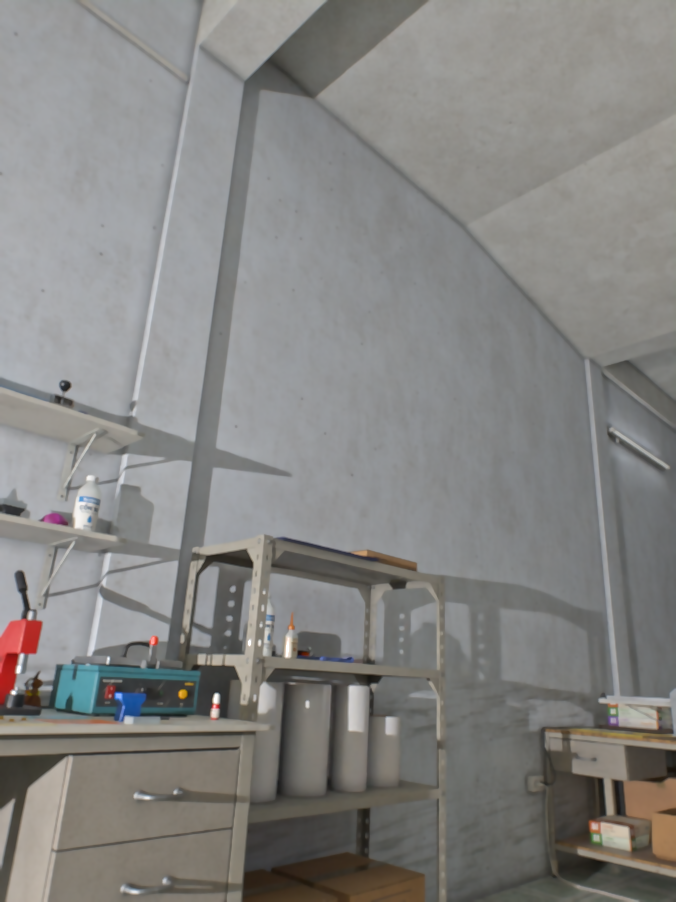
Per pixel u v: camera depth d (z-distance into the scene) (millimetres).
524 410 4331
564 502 4464
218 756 1520
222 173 2742
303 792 1982
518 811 3339
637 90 3248
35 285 2092
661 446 6180
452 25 2977
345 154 3483
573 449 4752
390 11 2930
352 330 3206
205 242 2593
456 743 3102
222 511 2424
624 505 5217
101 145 2386
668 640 5274
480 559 3581
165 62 2679
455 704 3159
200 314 2497
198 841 1442
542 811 3492
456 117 3456
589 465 4895
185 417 2348
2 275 2022
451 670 3193
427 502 3345
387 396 3294
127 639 2019
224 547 2110
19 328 2025
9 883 1329
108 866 1297
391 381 3345
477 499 3689
